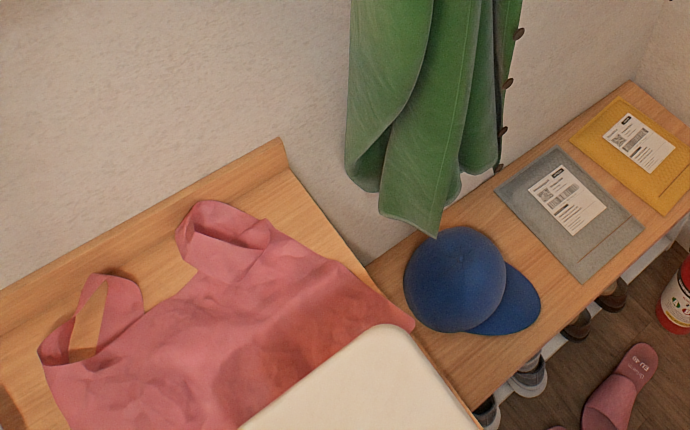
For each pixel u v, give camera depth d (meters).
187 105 0.703
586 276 1.261
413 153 0.777
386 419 0.495
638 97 1.586
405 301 1.213
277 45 0.739
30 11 0.528
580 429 1.493
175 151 0.733
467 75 0.694
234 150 0.799
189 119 0.717
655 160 1.428
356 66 0.723
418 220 0.872
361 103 0.742
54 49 0.562
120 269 0.765
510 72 1.169
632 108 1.534
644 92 1.598
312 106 0.848
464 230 1.223
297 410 0.495
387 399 0.505
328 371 0.515
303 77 0.802
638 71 1.634
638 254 1.309
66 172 0.650
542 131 1.451
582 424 1.476
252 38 0.707
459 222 1.329
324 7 0.752
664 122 1.540
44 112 0.593
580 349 1.612
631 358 1.579
